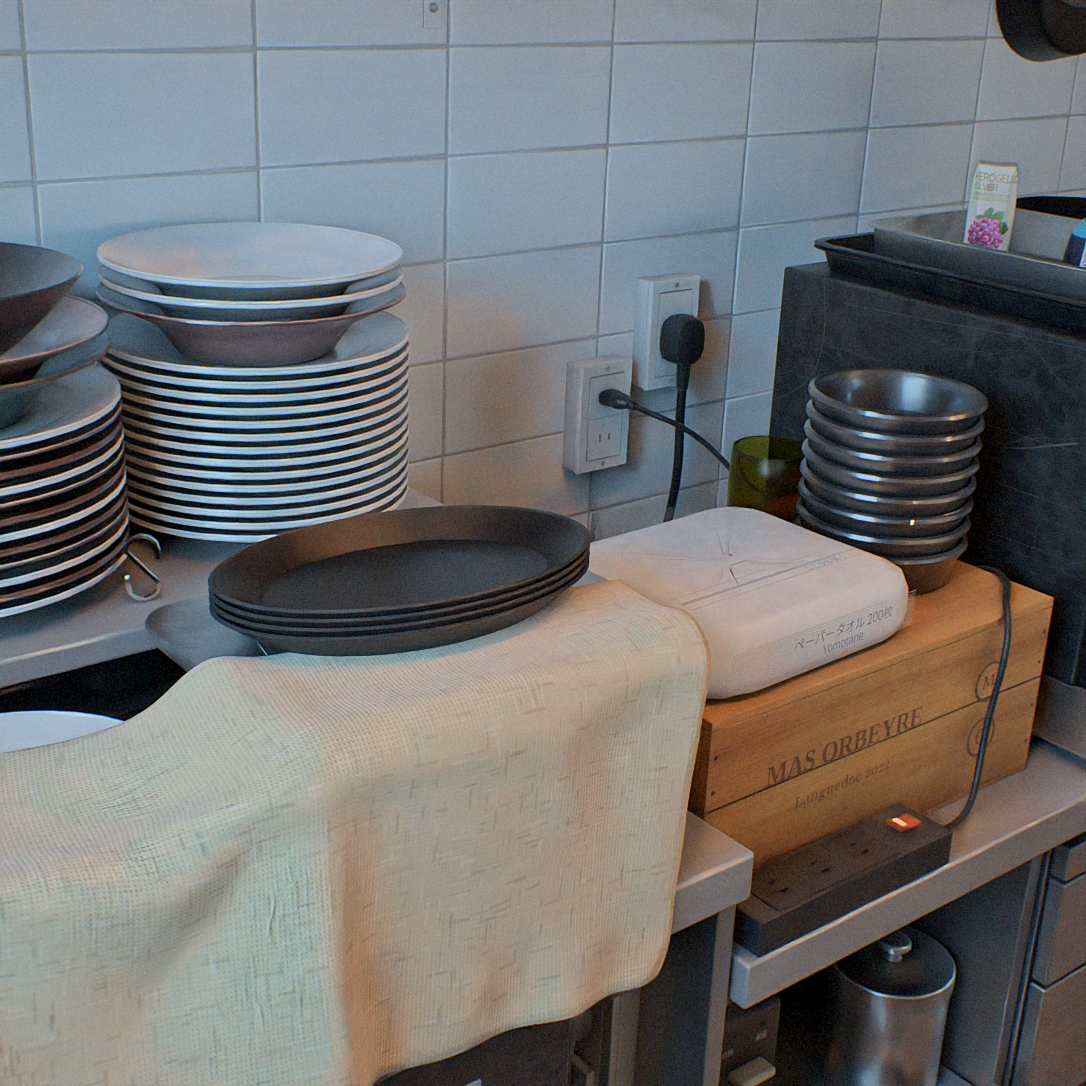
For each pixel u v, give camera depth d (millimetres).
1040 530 1423
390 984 918
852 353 1559
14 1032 800
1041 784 1413
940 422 1295
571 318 1640
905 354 1506
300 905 854
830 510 1348
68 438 1052
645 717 1000
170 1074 843
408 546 1093
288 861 849
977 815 1359
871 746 1269
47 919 792
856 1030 1512
